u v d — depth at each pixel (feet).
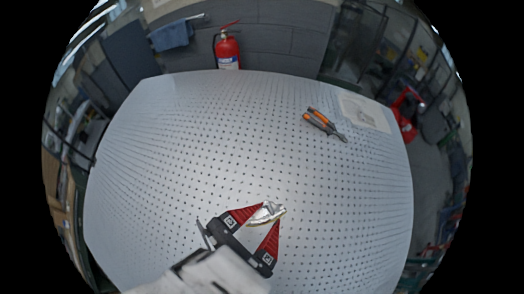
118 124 1.568
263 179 1.163
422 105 1.961
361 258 0.738
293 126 1.411
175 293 0.172
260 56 2.416
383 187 1.051
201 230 0.550
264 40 2.053
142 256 0.739
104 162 1.223
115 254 0.622
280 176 1.172
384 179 1.092
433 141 3.661
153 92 1.846
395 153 1.236
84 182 1.354
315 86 1.747
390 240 0.740
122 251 0.689
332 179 1.141
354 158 1.229
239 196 1.098
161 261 0.762
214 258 0.261
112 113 5.180
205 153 1.281
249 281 0.236
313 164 1.215
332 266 0.760
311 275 0.745
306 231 0.946
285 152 1.275
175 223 0.967
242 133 1.377
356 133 1.375
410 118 3.084
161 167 1.212
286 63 2.470
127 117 1.618
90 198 0.898
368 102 1.660
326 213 1.028
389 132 1.395
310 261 0.815
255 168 1.209
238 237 0.941
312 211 1.022
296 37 1.866
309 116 1.357
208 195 1.099
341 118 1.475
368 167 1.173
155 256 0.776
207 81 1.827
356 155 1.244
